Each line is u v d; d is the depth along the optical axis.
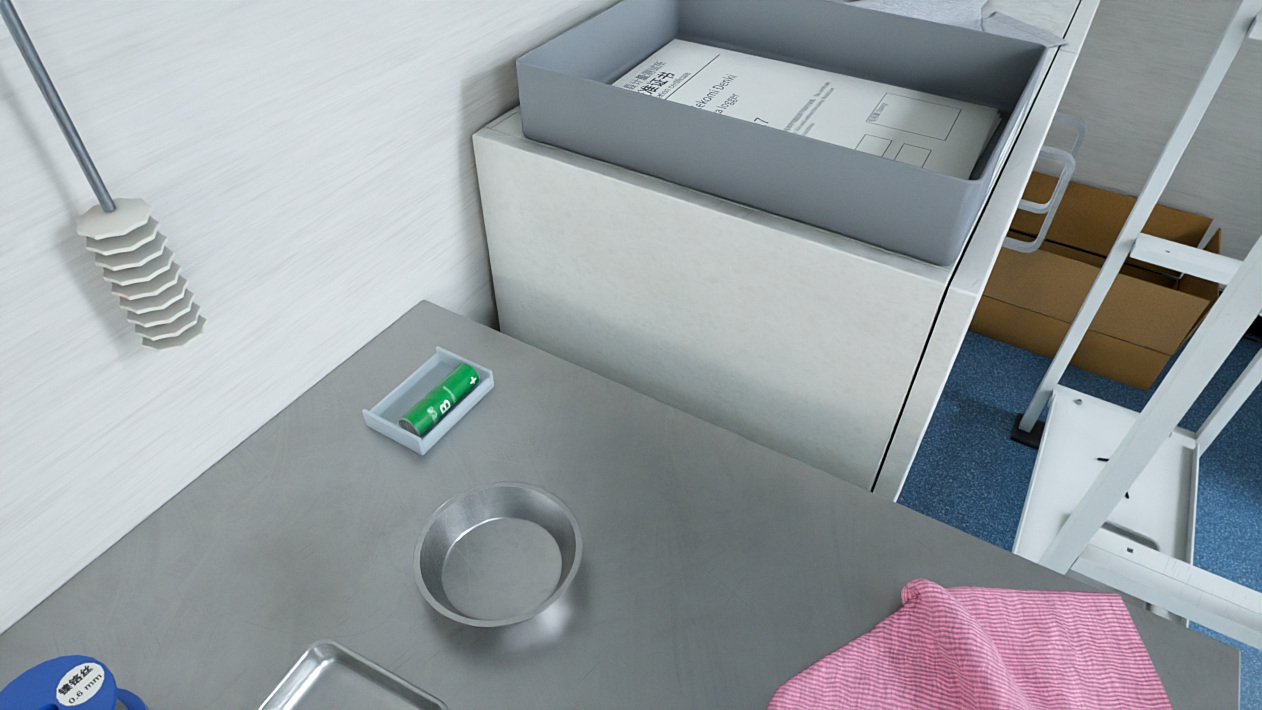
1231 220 1.727
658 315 0.601
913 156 0.556
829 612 0.429
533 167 0.575
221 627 0.418
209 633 0.416
